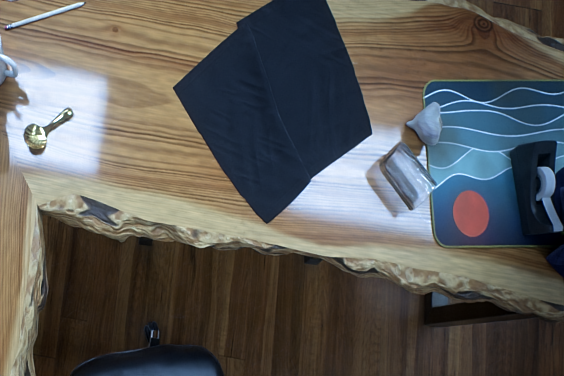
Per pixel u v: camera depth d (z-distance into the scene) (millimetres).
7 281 1098
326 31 1180
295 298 1877
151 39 1172
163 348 1436
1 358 1078
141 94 1155
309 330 1864
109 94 1154
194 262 1886
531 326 1882
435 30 1188
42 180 1127
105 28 1173
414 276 1120
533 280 1121
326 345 1859
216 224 1122
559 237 1130
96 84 1156
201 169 1137
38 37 1167
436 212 1132
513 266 1124
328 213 1130
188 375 1390
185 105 1152
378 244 1124
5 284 1097
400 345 1864
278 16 1182
